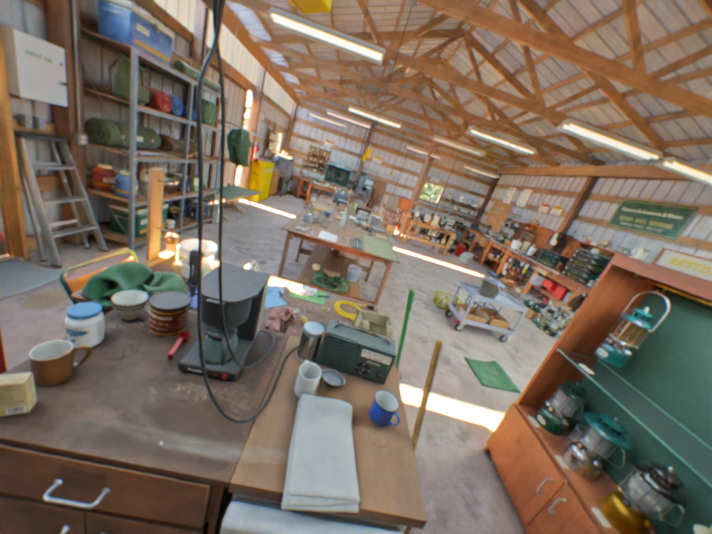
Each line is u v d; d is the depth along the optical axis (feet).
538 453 5.140
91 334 2.738
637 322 4.465
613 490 4.605
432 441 6.414
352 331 3.580
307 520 2.171
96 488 2.088
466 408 7.801
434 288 16.925
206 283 2.724
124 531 2.275
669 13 10.047
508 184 31.744
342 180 33.873
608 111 15.874
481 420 7.536
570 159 22.963
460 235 36.977
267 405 2.779
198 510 2.178
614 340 4.713
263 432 2.510
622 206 17.824
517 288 22.318
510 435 5.878
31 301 6.689
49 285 7.367
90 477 2.044
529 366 11.253
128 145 9.950
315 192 34.314
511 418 5.979
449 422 7.119
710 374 4.015
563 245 21.454
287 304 5.278
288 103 29.996
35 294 6.932
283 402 2.867
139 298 3.406
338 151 33.360
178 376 2.781
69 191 8.534
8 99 6.672
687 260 3.899
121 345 2.917
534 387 5.850
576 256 17.942
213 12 1.192
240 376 3.009
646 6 10.346
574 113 17.863
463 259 27.450
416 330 11.207
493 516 5.243
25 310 6.394
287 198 30.911
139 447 2.113
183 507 2.165
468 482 5.733
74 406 2.241
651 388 4.630
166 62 9.590
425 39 19.124
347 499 2.145
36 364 2.210
